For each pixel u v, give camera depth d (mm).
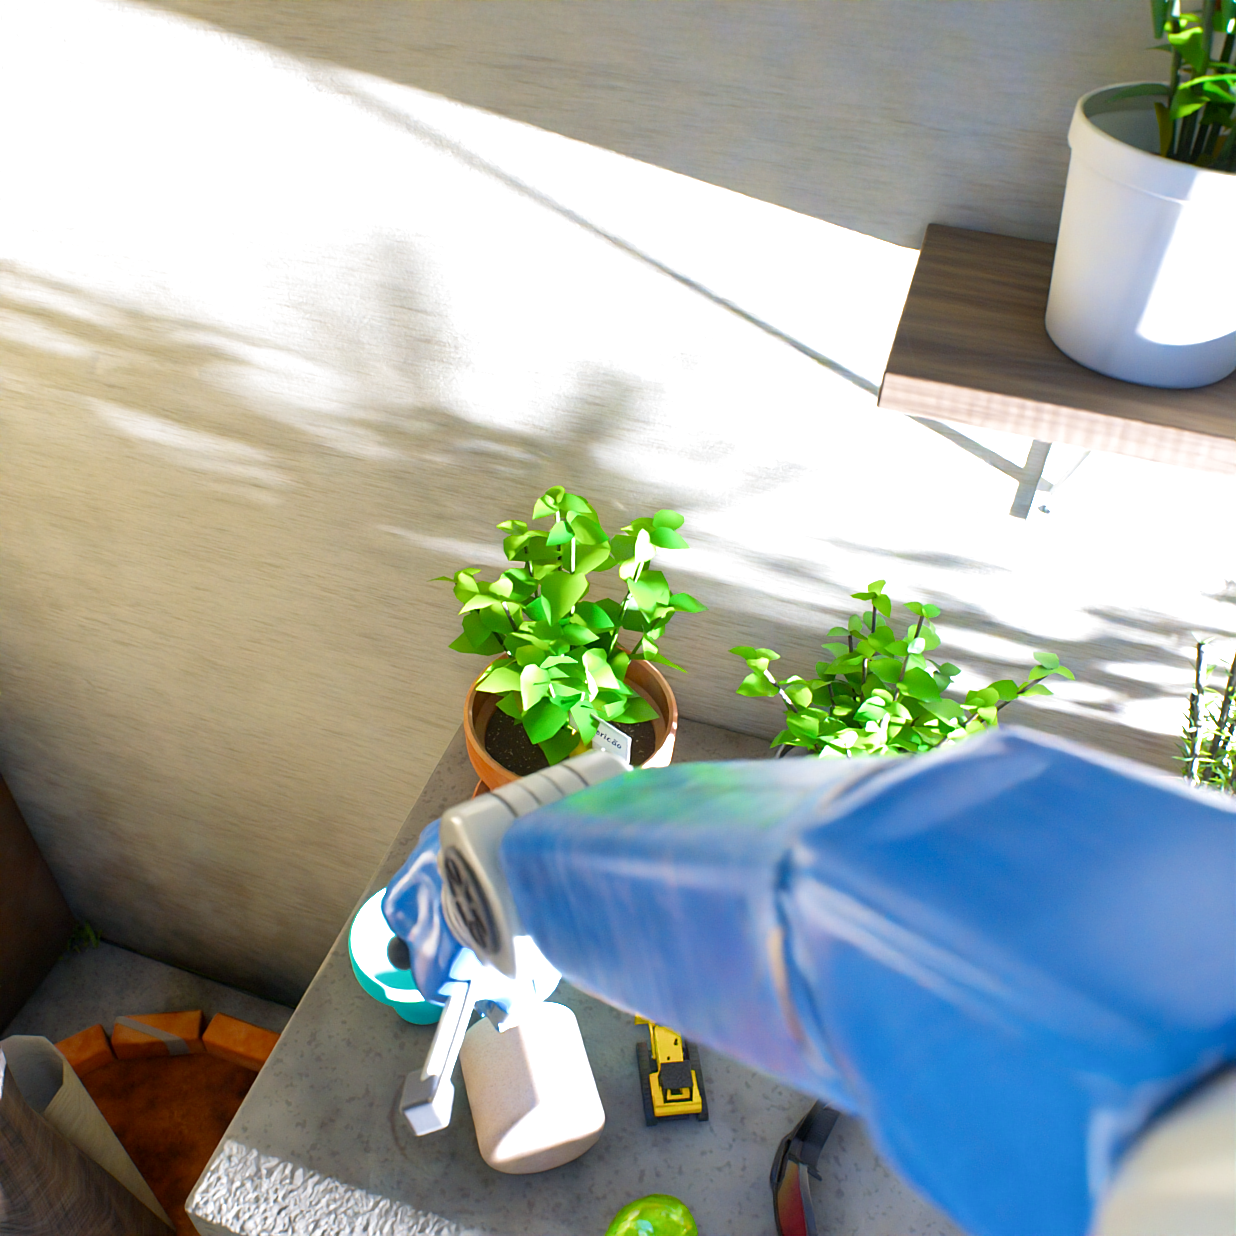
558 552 805
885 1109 201
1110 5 595
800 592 915
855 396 789
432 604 1061
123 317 955
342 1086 782
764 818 245
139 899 1675
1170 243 506
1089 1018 152
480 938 431
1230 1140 118
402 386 909
